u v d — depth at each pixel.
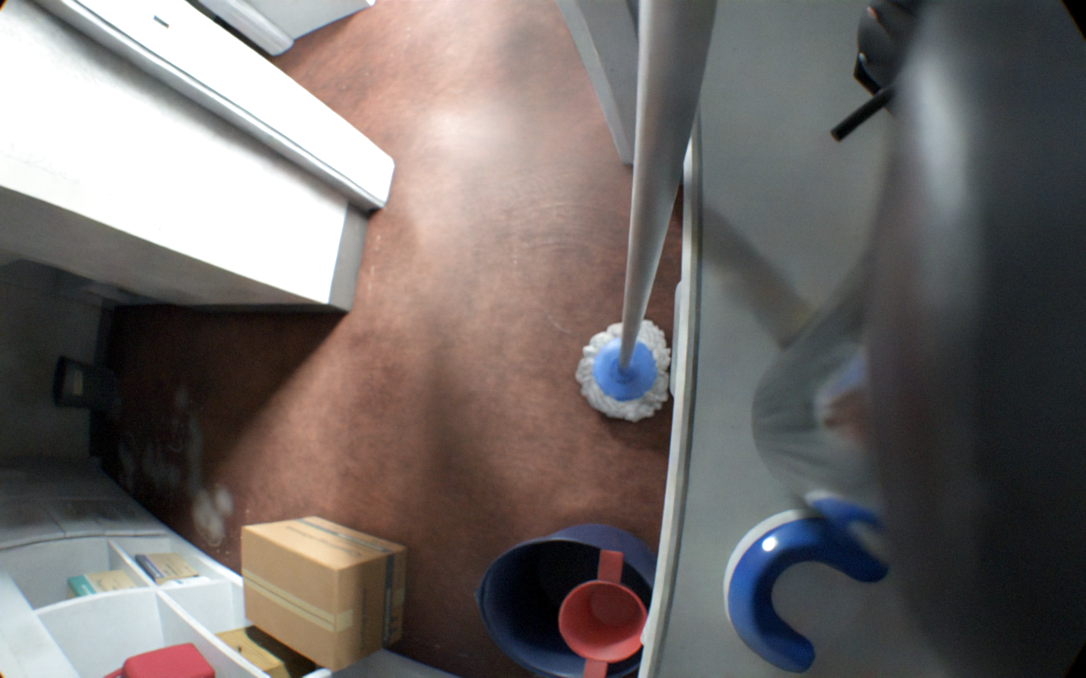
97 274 1.147
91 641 0.760
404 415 1.304
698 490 0.197
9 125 0.471
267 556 1.041
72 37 0.522
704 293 0.211
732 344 0.203
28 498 1.145
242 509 1.481
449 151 1.412
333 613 0.948
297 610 0.985
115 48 0.572
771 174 0.208
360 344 1.398
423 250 1.376
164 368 1.805
